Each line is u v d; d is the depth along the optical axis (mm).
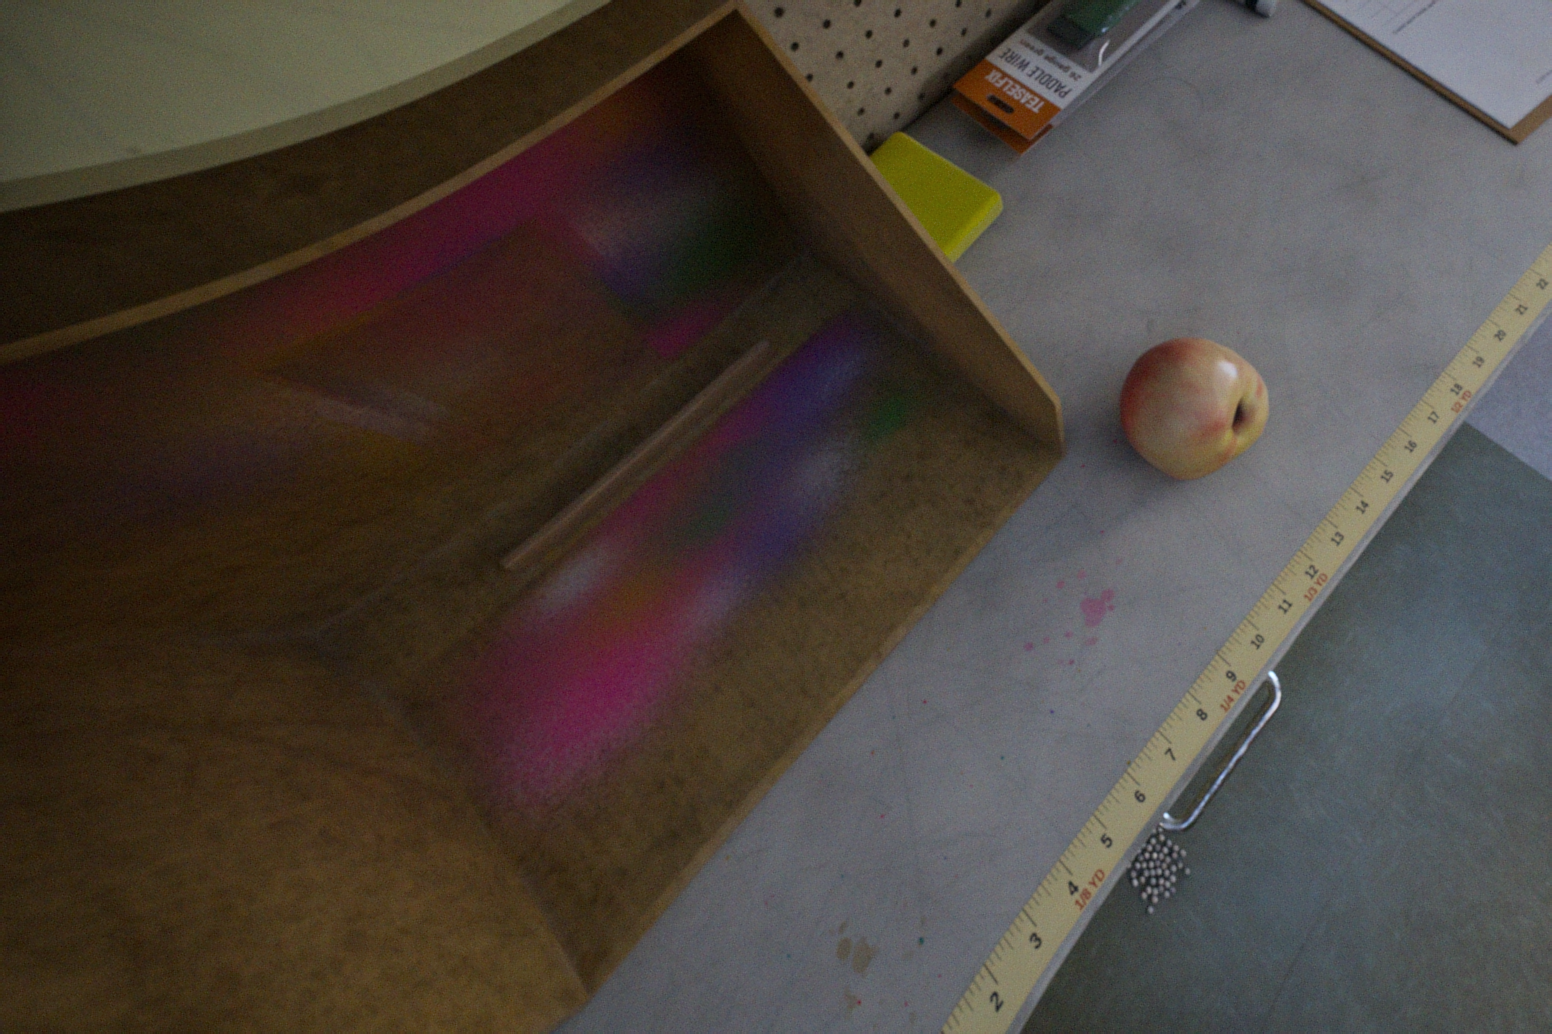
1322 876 1167
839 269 544
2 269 260
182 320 344
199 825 364
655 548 478
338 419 397
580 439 509
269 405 378
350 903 365
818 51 515
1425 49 629
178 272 260
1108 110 620
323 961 347
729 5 311
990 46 640
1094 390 519
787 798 425
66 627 402
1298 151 597
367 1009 344
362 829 389
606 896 410
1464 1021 1114
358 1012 342
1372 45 636
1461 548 1355
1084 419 510
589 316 457
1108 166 597
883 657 449
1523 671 1274
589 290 446
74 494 368
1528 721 1245
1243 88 625
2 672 391
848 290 552
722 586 468
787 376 524
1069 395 518
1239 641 451
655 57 301
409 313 386
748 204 498
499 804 429
